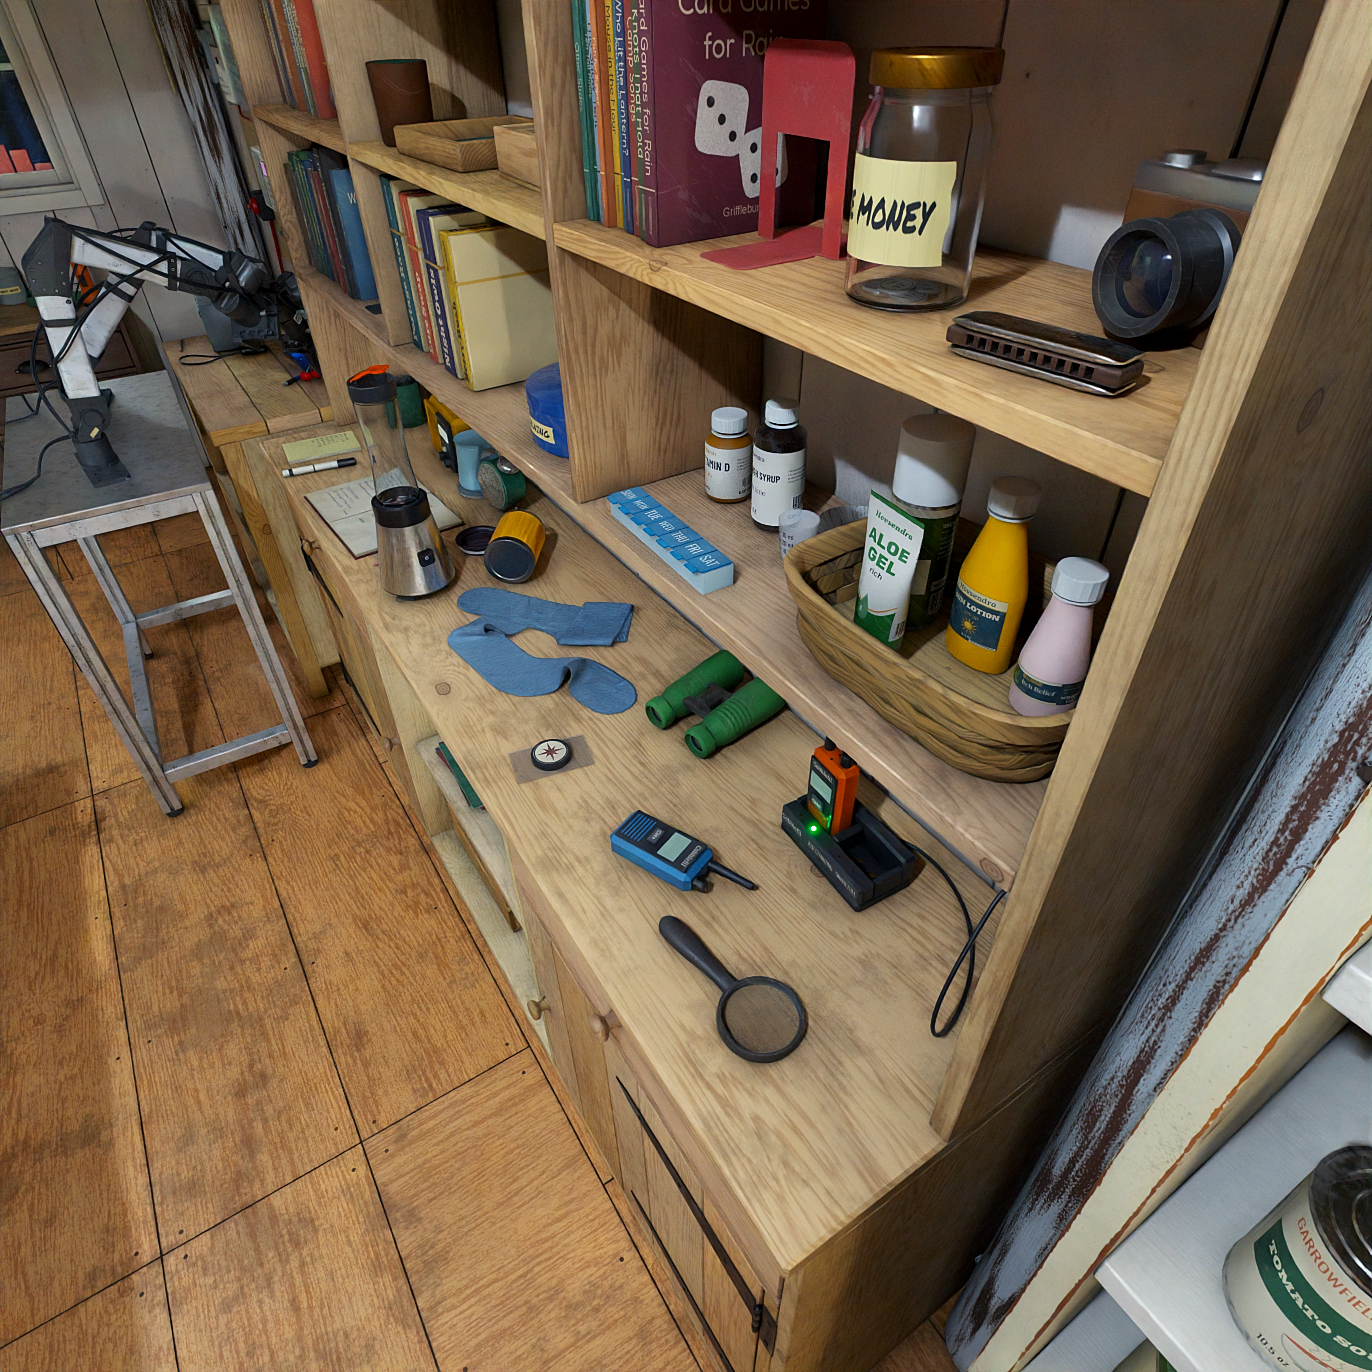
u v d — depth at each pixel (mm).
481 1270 1372
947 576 776
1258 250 312
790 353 931
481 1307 1334
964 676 690
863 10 704
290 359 2187
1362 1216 360
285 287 2039
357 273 1537
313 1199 1456
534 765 1107
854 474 913
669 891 956
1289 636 521
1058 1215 909
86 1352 1298
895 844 938
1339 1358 366
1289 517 423
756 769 1102
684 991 861
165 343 2475
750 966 882
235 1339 1307
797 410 819
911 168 493
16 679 2576
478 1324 1317
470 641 1322
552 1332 1307
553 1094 1587
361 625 1680
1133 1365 561
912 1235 883
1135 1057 727
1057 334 444
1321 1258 355
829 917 926
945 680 687
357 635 1788
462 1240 1405
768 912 933
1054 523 722
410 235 1197
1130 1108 754
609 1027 951
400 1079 1614
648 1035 826
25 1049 1672
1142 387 442
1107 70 564
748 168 696
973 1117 747
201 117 2996
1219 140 525
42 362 2886
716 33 627
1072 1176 860
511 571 1436
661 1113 947
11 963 1821
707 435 985
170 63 2919
